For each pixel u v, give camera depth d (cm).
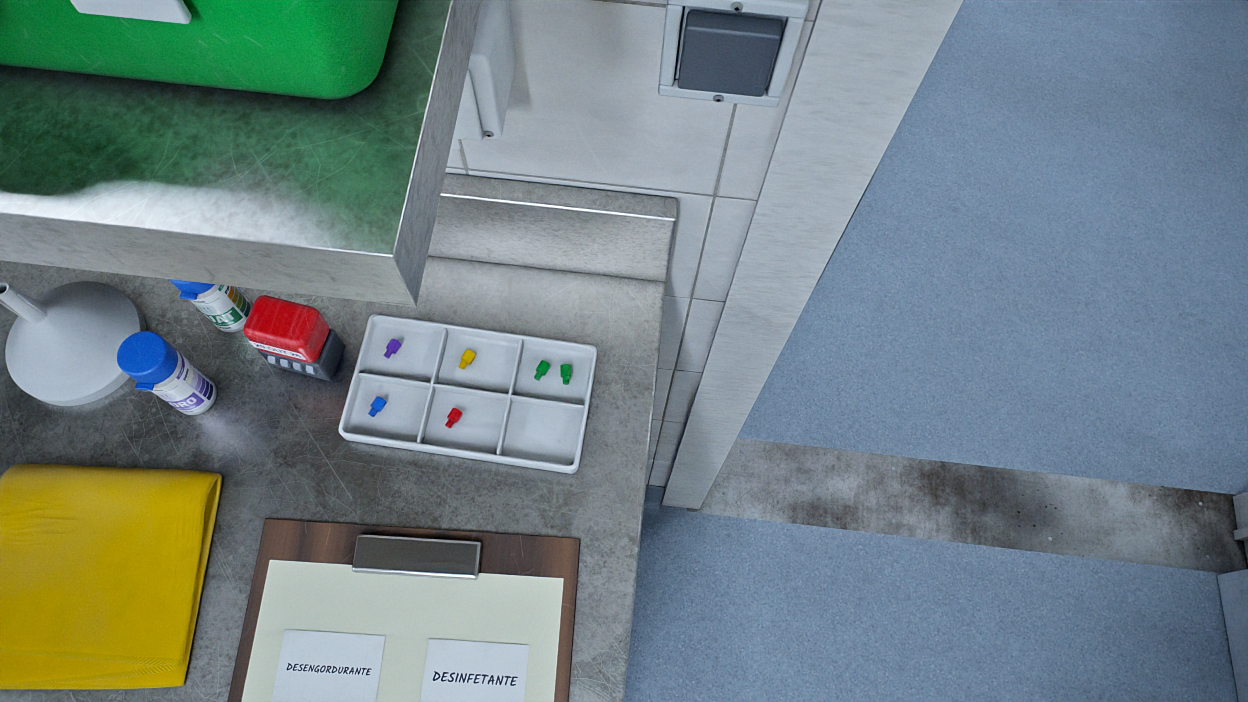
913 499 158.1
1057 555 155.2
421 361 69.6
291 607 62.5
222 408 68.1
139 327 69.1
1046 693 146.7
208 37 21.2
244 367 69.4
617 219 64.4
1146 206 181.8
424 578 63.5
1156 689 147.3
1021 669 148.0
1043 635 150.1
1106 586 153.4
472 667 61.2
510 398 67.5
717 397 101.5
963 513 157.3
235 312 68.2
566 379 68.5
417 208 23.5
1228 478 161.0
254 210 22.2
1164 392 166.8
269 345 63.0
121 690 60.6
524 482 66.5
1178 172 185.0
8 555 62.6
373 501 65.7
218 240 22.1
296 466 66.6
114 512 63.5
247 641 61.7
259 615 62.3
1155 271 176.3
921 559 154.4
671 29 43.0
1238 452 162.8
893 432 162.8
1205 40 198.1
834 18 45.9
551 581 63.6
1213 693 147.3
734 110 54.8
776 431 162.4
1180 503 158.9
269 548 64.0
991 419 164.1
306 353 63.2
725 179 61.7
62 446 66.8
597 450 67.5
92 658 60.3
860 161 57.0
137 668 60.3
